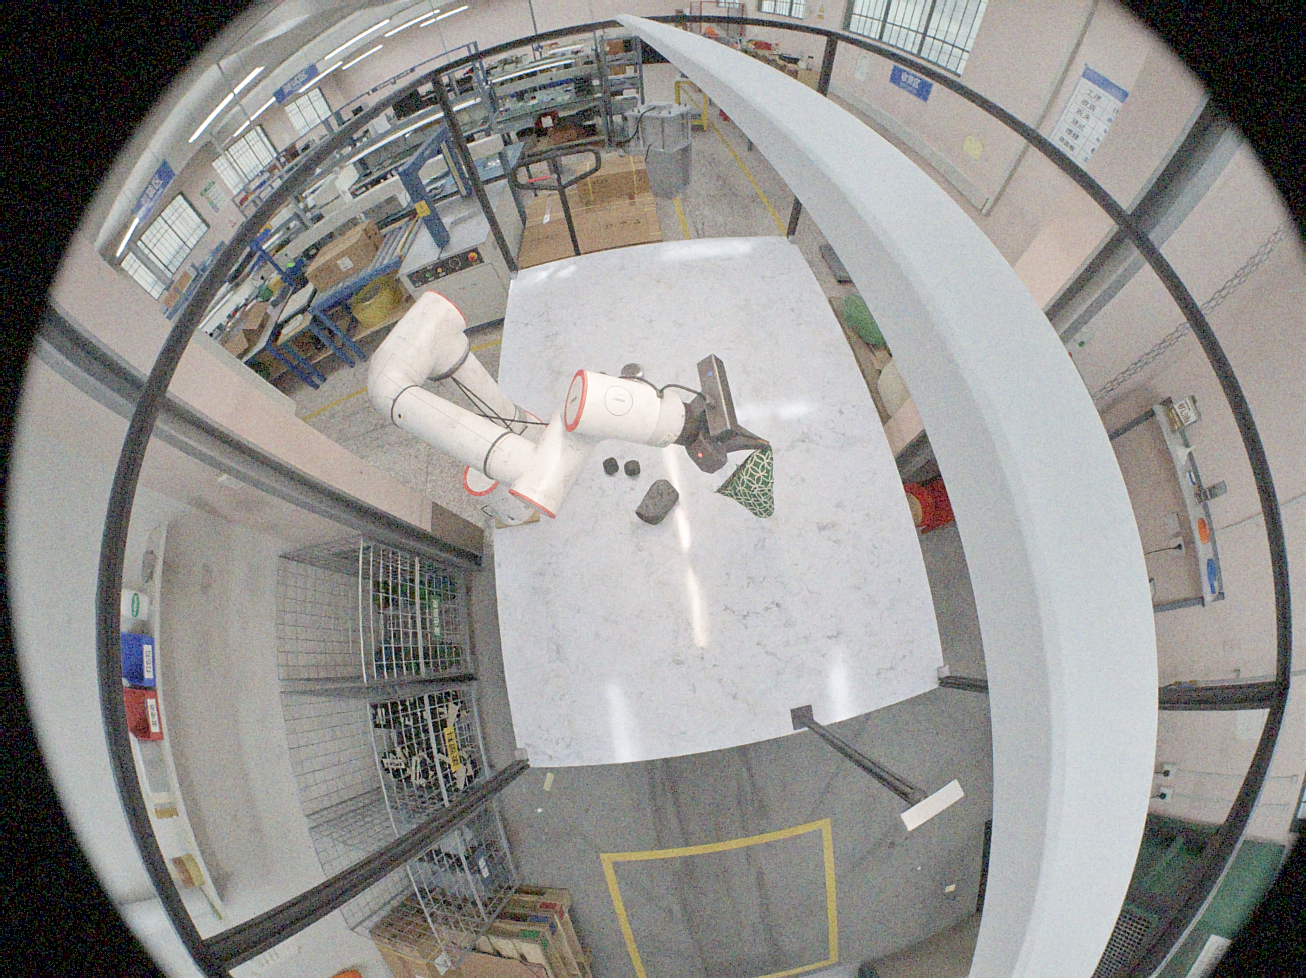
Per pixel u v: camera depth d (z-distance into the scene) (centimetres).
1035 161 85.7
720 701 96.7
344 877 24.1
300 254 186.7
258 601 92.4
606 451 114.3
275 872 48.8
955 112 112.0
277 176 143.0
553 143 284.7
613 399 43.8
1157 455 86.0
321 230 146.2
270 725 82.0
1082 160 57.4
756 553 106.5
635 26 19.9
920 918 132.0
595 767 164.8
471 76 351.8
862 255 5.7
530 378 121.7
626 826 156.8
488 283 187.1
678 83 254.2
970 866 139.7
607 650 100.1
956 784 34.8
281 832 63.2
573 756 92.6
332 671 128.8
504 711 170.9
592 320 127.9
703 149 304.1
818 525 108.4
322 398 224.0
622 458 113.6
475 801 62.1
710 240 140.4
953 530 193.2
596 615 102.4
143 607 31.6
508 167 174.6
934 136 142.6
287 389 231.1
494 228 111.2
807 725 87.2
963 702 168.8
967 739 163.1
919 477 154.0
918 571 104.7
